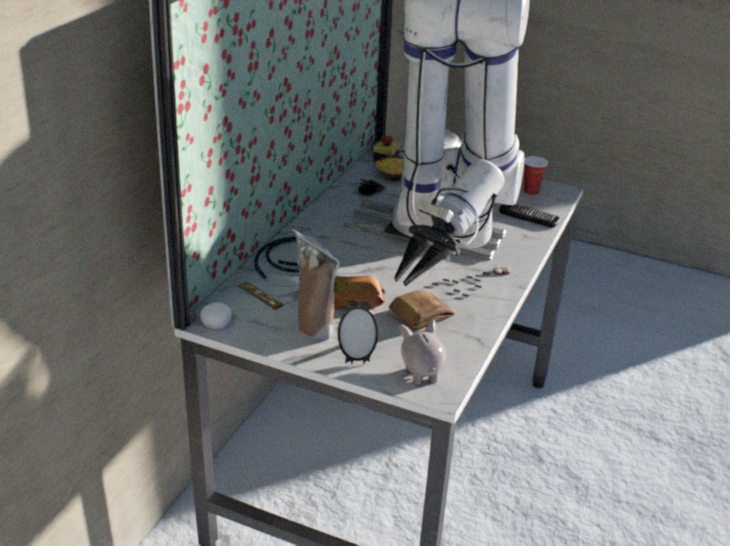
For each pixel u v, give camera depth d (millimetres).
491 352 2362
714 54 3871
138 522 2801
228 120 2394
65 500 2412
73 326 2270
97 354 2394
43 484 2305
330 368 2282
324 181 3061
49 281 2142
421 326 2425
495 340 2404
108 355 2442
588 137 4283
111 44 2134
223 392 3127
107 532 2646
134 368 2576
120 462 2624
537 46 4184
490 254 2734
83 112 2105
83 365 2348
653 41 3955
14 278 2026
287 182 2807
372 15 3085
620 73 4082
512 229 2906
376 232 2850
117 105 2215
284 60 2594
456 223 2370
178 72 2130
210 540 2787
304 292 2324
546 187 3164
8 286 2014
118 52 2166
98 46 2093
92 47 2074
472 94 2379
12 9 1814
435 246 2353
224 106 2358
